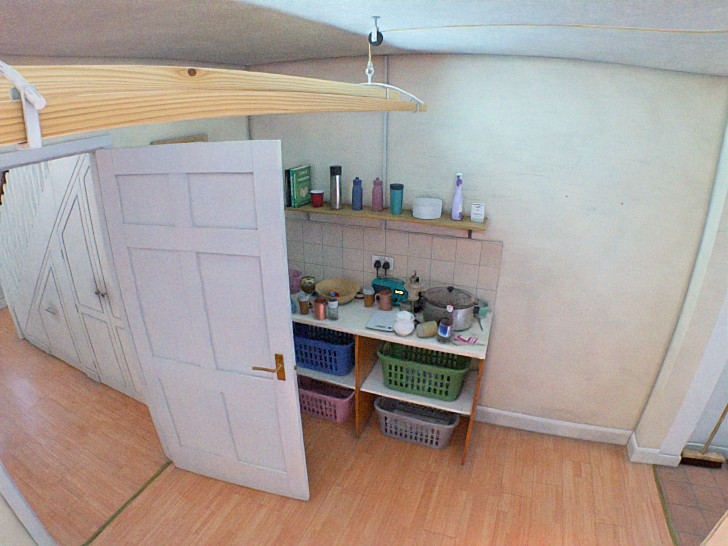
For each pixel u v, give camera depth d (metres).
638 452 2.259
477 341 2.170
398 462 2.489
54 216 2.559
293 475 2.116
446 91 2.164
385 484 2.321
